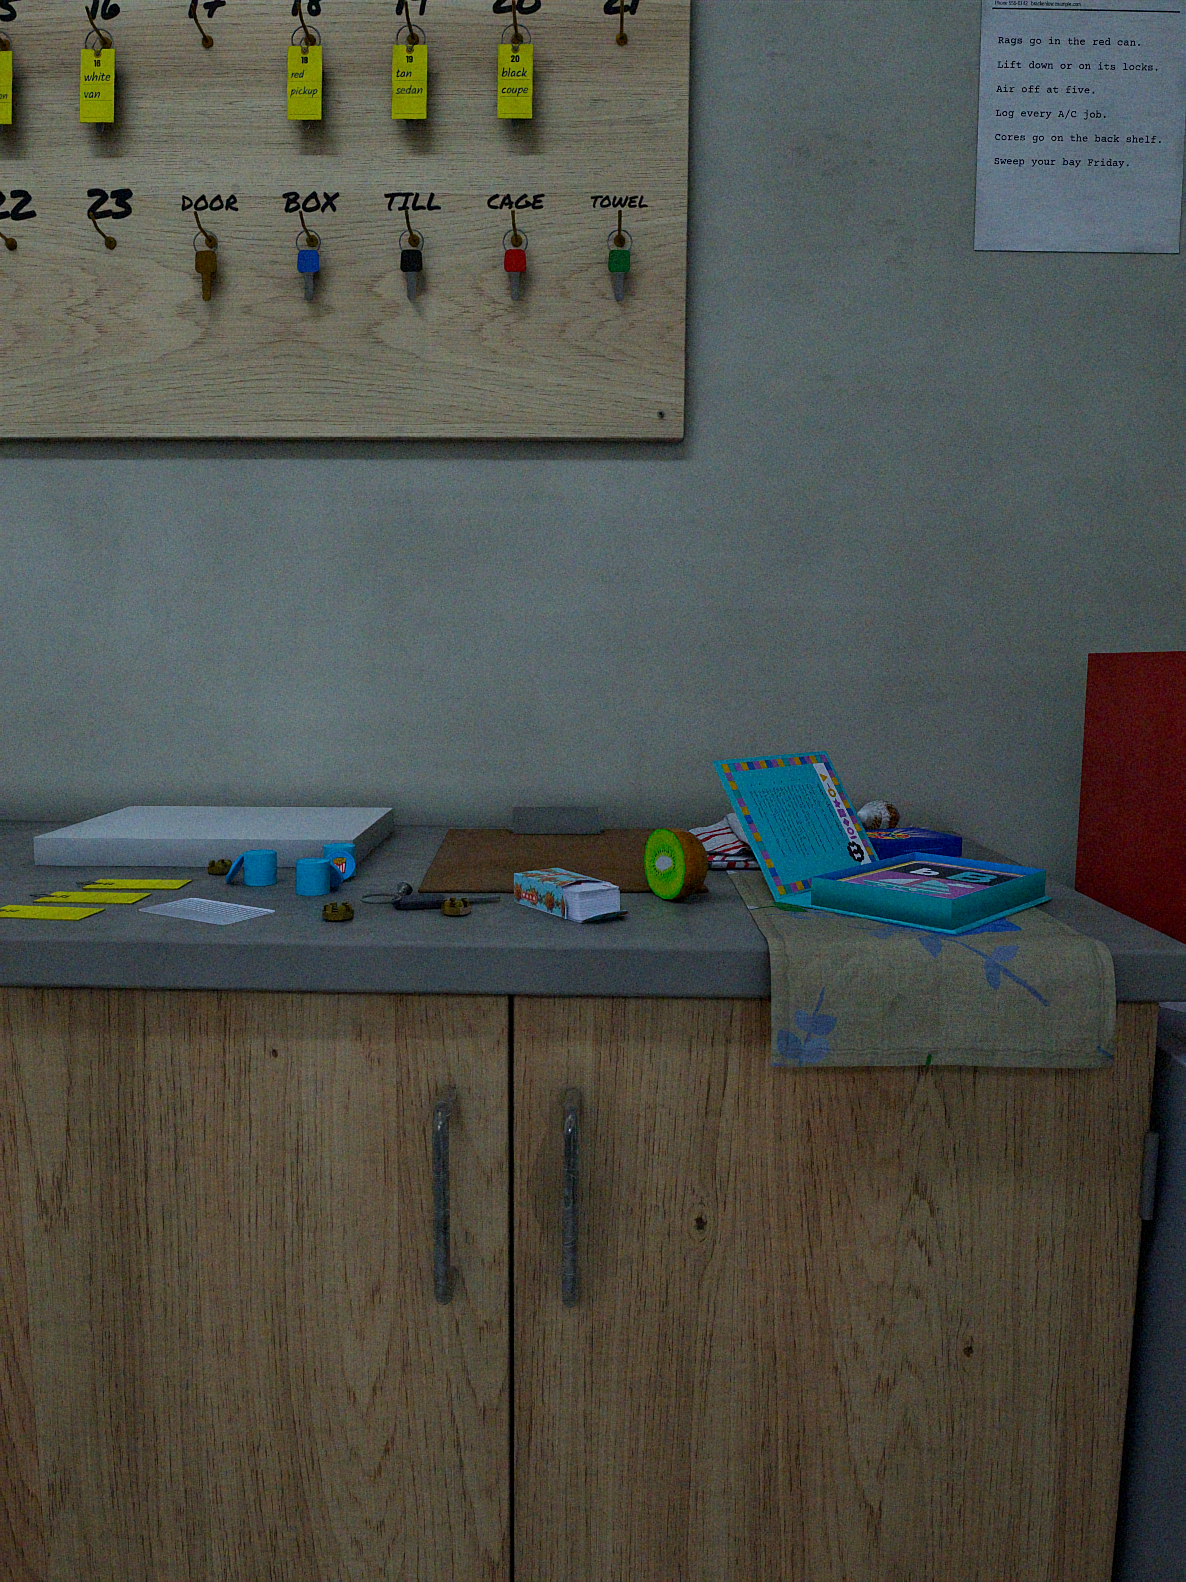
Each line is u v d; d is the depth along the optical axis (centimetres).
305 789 121.6
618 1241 74.1
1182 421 115.6
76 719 121.1
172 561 119.0
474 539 118.2
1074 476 116.4
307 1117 73.5
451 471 117.5
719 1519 76.3
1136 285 114.1
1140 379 115.2
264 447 117.5
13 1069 73.5
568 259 113.1
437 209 112.7
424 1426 75.9
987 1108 72.6
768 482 117.0
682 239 112.7
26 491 118.5
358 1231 74.3
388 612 119.3
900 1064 68.9
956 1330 74.4
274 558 118.8
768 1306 74.4
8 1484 77.0
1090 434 115.9
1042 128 112.4
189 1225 74.5
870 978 69.0
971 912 75.4
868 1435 75.4
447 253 113.2
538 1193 73.8
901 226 113.9
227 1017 72.8
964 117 112.5
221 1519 77.0
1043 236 113.6
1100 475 116.3
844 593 118.2
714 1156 73.3
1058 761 119.8
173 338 114.7
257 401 115.2
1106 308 114.4
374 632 119.5
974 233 113.8
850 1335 74.6
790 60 112.2
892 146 113.0
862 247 114.2
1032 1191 73.2
